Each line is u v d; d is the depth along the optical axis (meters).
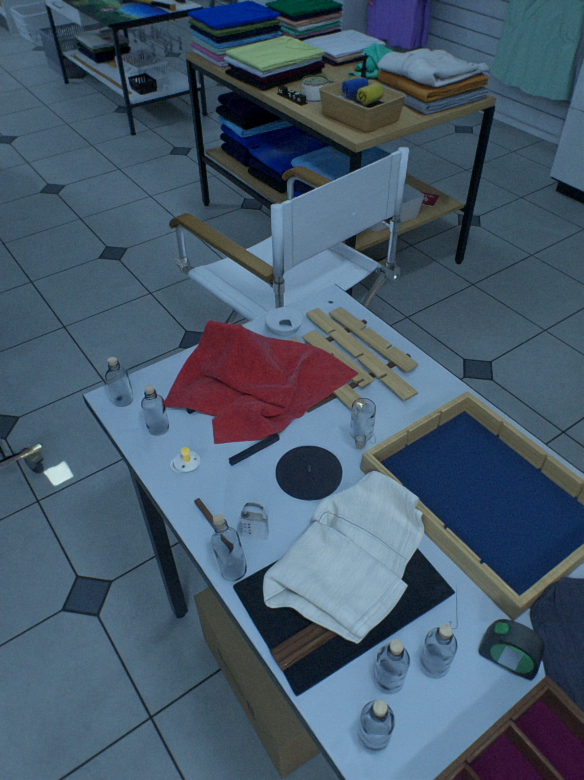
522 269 2.947
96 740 1.546
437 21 4.195
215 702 1.606
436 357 2.521
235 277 2.155
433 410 1.150
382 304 2.767
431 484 1.026
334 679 0.816
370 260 2.197
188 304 2.777
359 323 1.309
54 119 4.215
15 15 5.360
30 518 2.000
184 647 1.706
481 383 2.415
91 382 2.435
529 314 2.710
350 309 1.361
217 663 1.676
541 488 1.018
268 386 1.176
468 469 1.047
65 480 2.104
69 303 2.789
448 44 4.200
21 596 1.814
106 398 1.177
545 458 1.027
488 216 3.288
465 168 3.672
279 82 2.544
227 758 1.516
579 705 0.787
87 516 2.004
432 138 3.963
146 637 1.726
